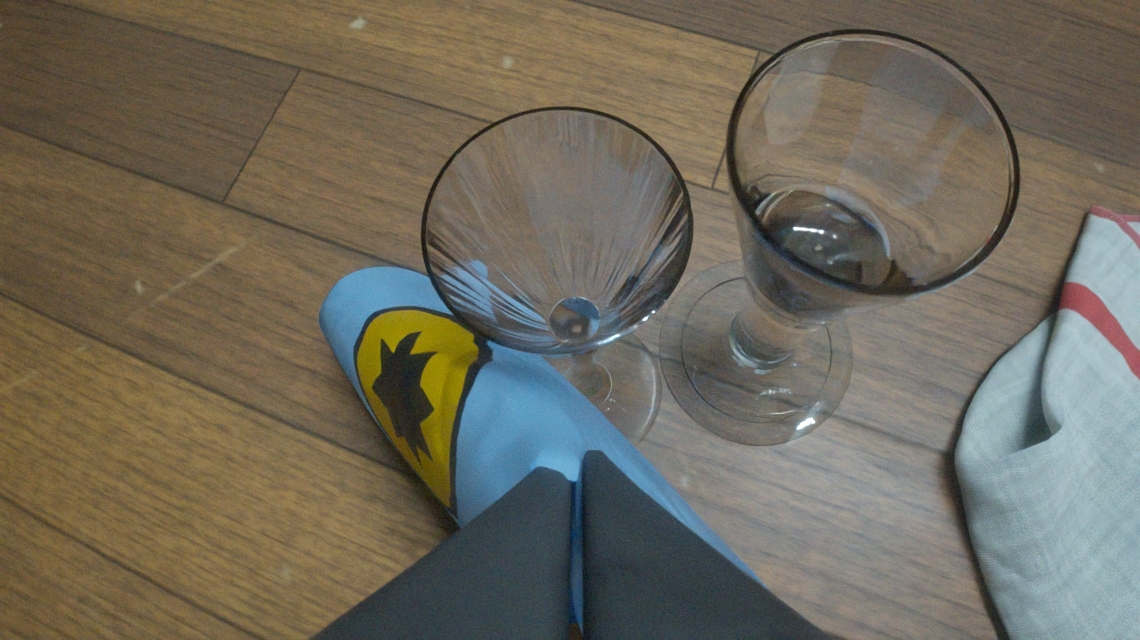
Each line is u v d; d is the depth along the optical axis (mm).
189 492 301
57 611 286
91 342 327
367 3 384
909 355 304
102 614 285
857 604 272
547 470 128
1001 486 259
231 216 344
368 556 289
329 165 351
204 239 341
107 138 365
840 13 364
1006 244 318
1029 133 336
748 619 83
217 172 353
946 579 273
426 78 364
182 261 338
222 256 338
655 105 351
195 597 286
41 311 334
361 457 302
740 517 286
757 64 356
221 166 354
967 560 275
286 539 292
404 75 366
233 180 351
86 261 341
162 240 342
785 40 360
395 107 360
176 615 284
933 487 285
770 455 293
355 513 295
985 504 264
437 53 369
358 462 302
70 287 337
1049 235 318
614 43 365
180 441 309
